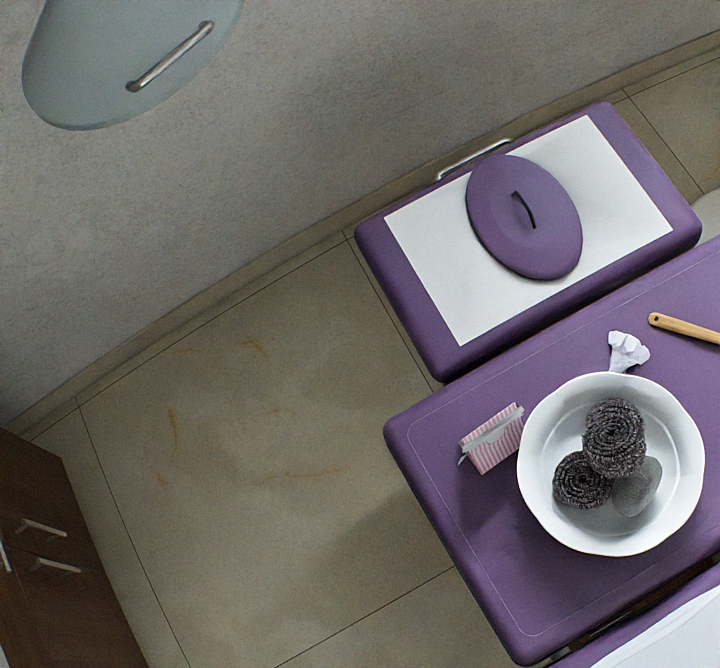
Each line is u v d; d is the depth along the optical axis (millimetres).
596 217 1365
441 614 1871
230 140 1570
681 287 1337
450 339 1310
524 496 1181
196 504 1919
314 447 1959
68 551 1641
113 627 1669
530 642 1200
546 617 1209
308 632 1853
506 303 1325
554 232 1336
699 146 2175
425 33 1620
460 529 1239
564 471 1188
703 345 1314
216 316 2038
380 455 1958
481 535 1237
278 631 1851
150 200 1572
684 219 1368
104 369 1966
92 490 1920
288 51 1445
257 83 1473
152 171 1502
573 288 1335
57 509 1691
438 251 1347
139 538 1895
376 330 2033
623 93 2213
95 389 1986
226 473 1940
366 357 2015
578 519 1221
